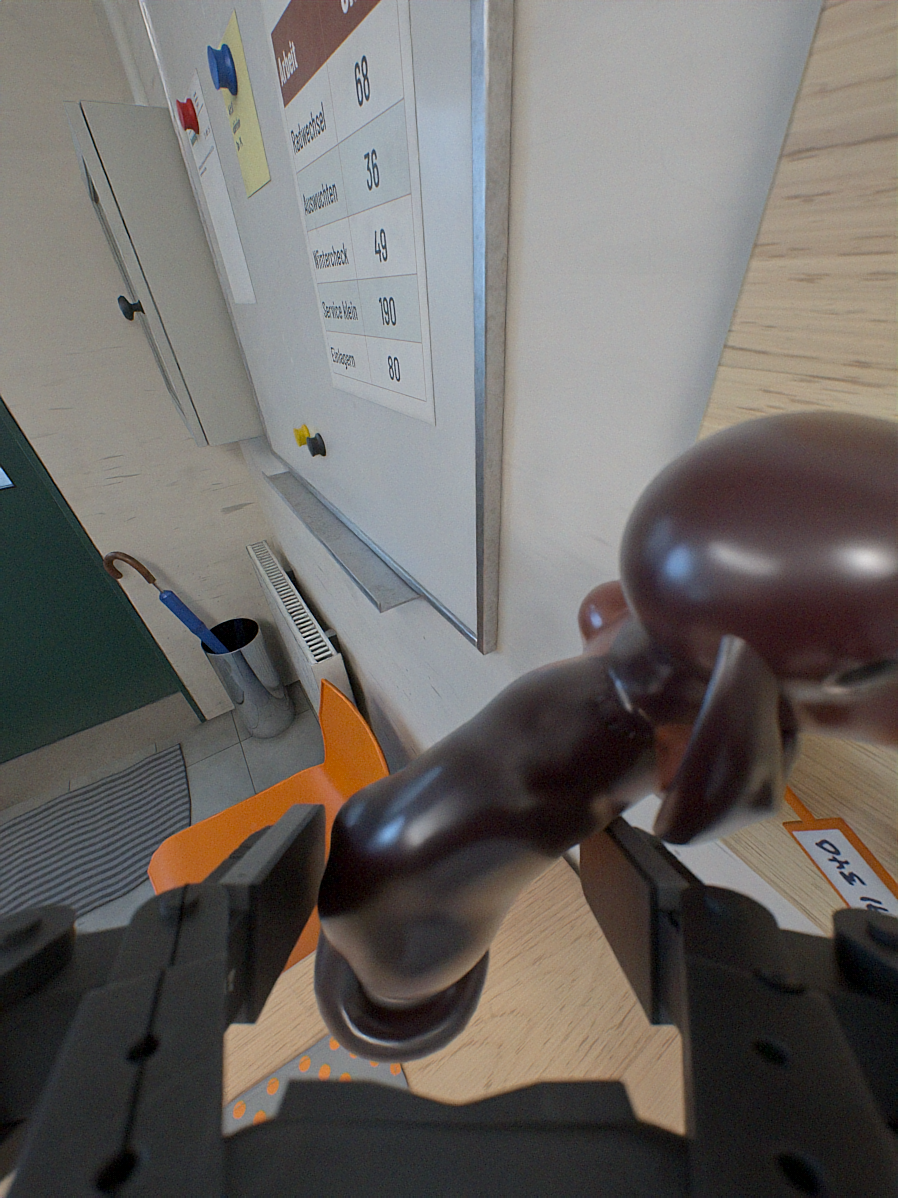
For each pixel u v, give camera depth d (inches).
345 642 41.40
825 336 4.48
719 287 5.68
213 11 14.12
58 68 32.61
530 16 6.34
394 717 34.94
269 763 64.06
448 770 3.09
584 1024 12.13
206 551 57.52
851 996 1.98
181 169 24.71
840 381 4.52
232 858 3.28
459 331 9.77
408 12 7.57
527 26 6.43
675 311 6.25
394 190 9.77
